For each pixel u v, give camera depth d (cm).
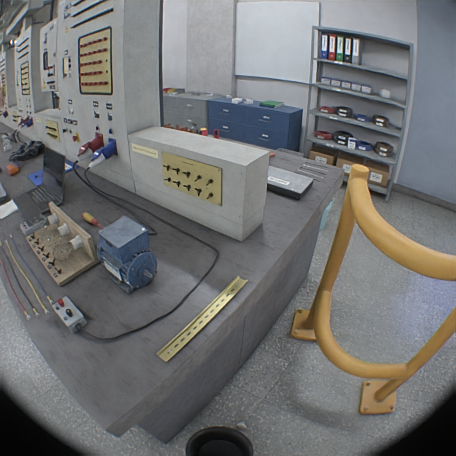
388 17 238.8
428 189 293.0
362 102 308.9
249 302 80.5
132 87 108.4
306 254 167.8
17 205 111.2
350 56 263.8
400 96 275.3
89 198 123.8
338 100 326.9
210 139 107.5
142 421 60.9
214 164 92.6
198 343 62.3
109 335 61.2
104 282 78.4
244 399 112.9
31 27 151.5
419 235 236.6
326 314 120.3
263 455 80.3
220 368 102.8
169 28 427.0
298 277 170.8
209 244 97.4
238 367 127.5
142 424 61.4
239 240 100.4
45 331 57.0
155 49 110.7
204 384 93.8
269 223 110.6
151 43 107.5
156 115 125.4
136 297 74.6
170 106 419.5
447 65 218.2
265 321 136.9
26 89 186.9
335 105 332.0
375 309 163.1
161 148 104.8
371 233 76.9
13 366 99.5
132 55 102.0
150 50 108.7
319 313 121.5
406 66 254.4
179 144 102.0
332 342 104.7
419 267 62.3
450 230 240.0
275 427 95.9
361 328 150.4
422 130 273.2
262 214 108.5
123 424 41.0
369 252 219.3
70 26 114.6
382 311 160.5
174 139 107.3
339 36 260.2
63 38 122.7
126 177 128.5
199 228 106.7
